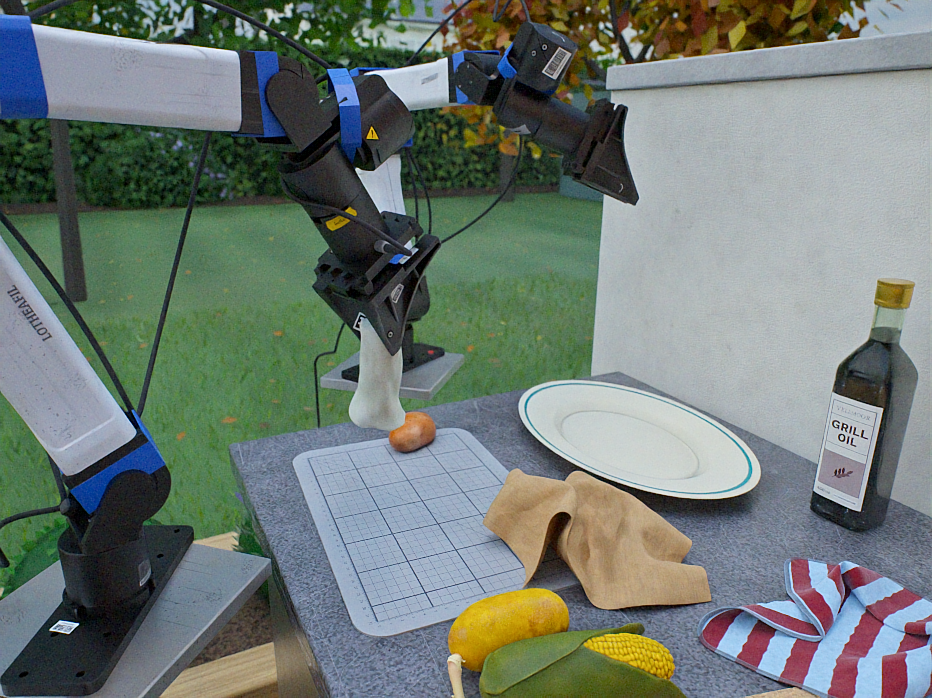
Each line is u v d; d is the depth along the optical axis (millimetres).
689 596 594
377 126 580
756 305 905
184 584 590
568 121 824
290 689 854
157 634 531
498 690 450
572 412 981
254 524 759
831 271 803
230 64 488
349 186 579
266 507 744
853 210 769
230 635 1317
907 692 485
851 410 681
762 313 898
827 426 707
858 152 755
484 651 493
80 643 508
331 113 553
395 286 620
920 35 672
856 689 494
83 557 518
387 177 1042
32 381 468
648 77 1007
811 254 823
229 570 609
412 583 617
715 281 962
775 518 729
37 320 460
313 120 531
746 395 940
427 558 653
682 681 512
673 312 1044
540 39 770
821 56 765
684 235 1002
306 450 876
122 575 535
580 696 449
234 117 499
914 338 729
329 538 684
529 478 661
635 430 926
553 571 635
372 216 606
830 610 567
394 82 959
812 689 498
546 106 820
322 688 525
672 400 1047
